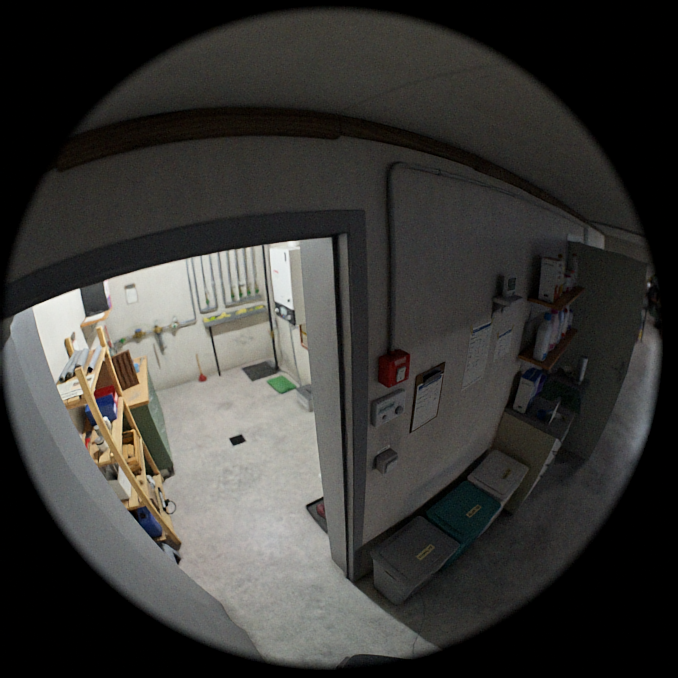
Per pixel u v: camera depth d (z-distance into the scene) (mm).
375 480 1101
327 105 491
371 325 830
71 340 1676
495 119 458
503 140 602
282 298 2980
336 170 629
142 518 1498
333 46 246
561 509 1585
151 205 444
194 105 378
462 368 1201
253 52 241
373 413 936
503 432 1785
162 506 1874
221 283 3867
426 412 1129
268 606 1266
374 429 982
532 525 1565
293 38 218
